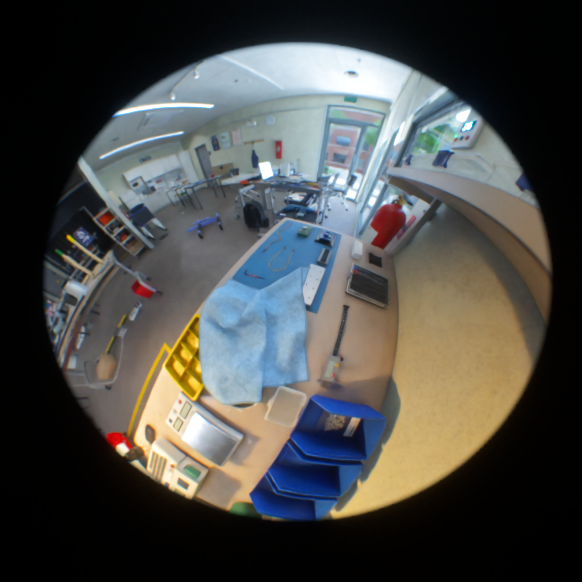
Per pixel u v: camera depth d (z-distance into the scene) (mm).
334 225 1877
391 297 329
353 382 199
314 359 231
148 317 795
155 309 863
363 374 209
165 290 1009
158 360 596
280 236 451
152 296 939
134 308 770
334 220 1988
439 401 65
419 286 249
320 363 226
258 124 1463
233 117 1229
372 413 123
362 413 123
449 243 164
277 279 339
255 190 2989
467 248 113
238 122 1388
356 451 76
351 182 1908
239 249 1416
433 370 113
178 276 1133
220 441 85
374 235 448
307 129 1462
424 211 232
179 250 1394
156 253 1356
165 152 1583
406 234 326
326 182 1082
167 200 2777
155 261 1253
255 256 384
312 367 221
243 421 137
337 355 234
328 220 1964
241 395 152
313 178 2624
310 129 1448
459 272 131
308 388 194
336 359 222
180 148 1947
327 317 288
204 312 247
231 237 1557
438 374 99
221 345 213
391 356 229
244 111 1092
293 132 1593
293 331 244
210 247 1430
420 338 183
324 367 216
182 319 868
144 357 559
